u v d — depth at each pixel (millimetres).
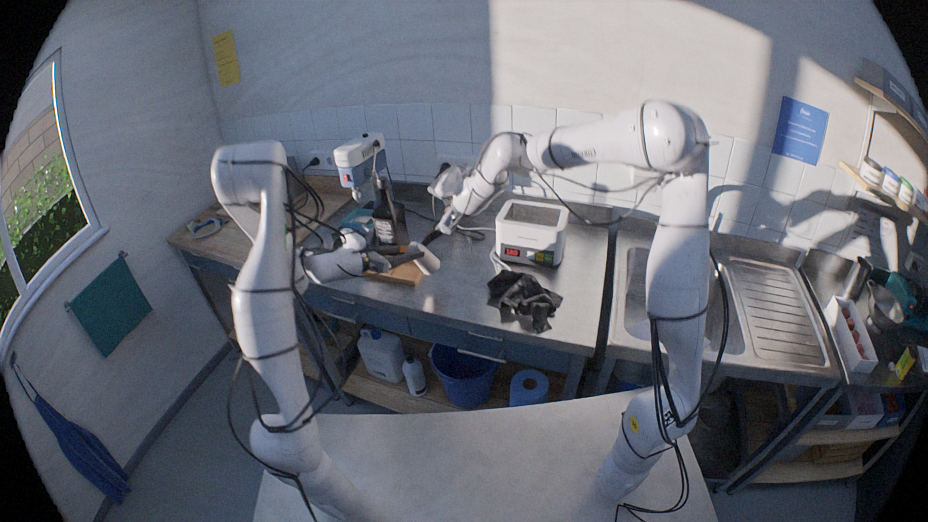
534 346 989
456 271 1152
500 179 717
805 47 659
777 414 1277
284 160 475
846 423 798
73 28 567
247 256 1297
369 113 1383
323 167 1581
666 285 434
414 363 1514
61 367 889
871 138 665
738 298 960
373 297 1072
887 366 593
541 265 1133
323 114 1456
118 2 785
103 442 1085
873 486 655
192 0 1226
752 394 1404
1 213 444
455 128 1305
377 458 757
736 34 761
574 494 663
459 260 1197
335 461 746
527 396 1364
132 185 1269
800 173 895
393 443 790
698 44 837
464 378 1682
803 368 708
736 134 942
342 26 1185
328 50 1265
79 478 821
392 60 1219
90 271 1090
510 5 977
